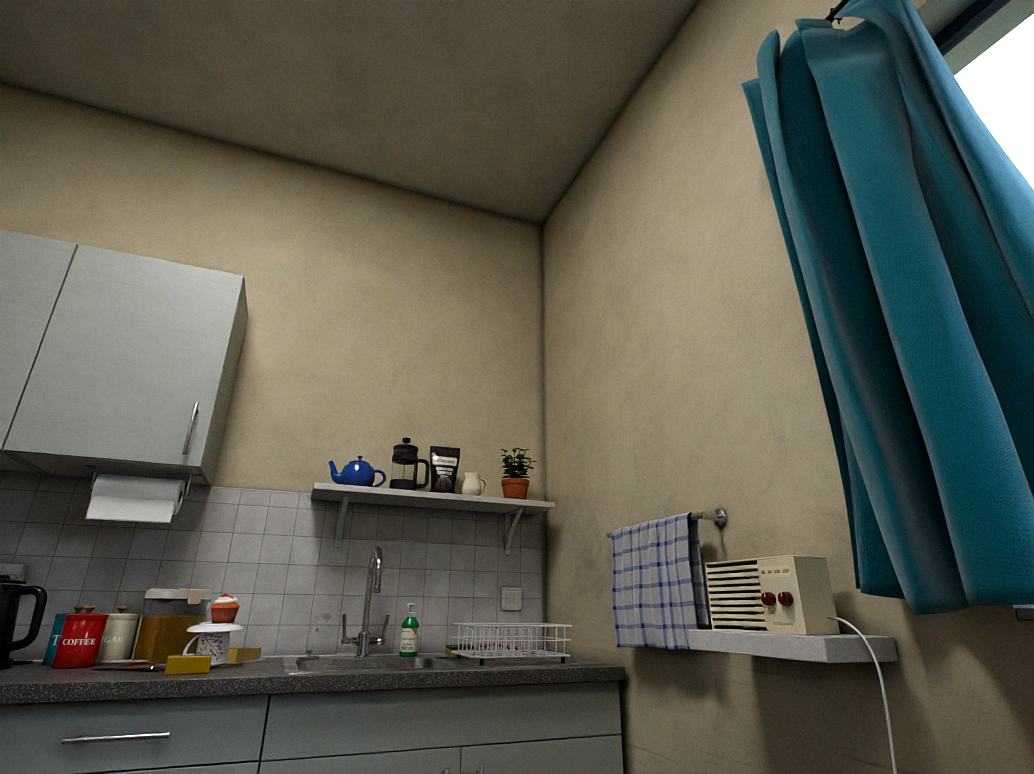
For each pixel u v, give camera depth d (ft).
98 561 5.933
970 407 2.551
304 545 6.718
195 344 6.083
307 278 7.967
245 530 6.543
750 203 4.974
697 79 6.047
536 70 7.109
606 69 7.087
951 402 2.592
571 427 7.662
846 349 3.037
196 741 4.267
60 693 3.995
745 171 5.100
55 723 4.014
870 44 3.761
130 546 6.082
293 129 8.024
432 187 9.100
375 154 8.450
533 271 9.533
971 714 2.863
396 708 4.836
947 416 2.583
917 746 3.074
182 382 5.902
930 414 2.629
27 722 3.963
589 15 6.446
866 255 3.069
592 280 7.728
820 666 3.684
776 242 4.612
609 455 6.607
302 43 6.799
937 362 2.675
